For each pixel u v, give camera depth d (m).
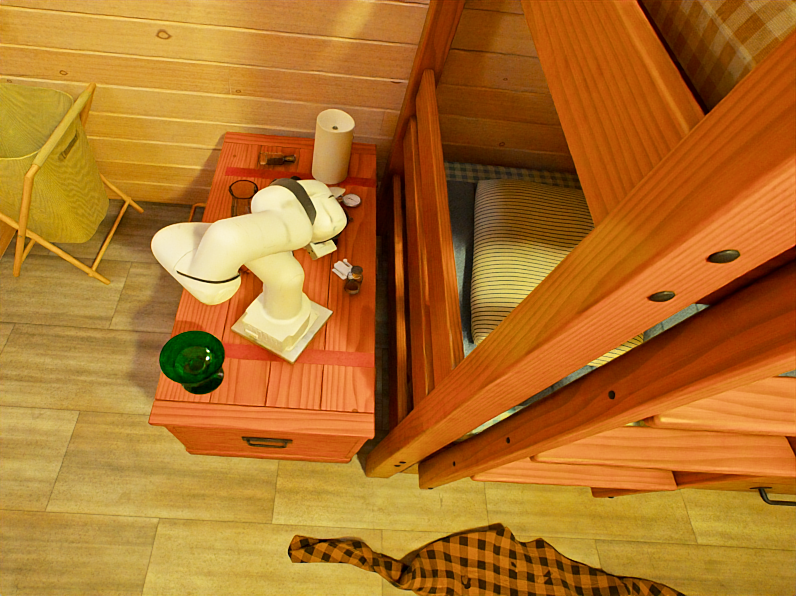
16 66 1.420
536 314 0.476
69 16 1.273
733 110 0.267
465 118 1.527
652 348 0.440
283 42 1.316
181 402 1.056
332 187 1.362
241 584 1.280
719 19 0.385
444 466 1.008
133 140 1.677
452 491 1.455
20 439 1.437
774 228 0.279
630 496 1.488
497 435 0.760
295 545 1.338
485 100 1.459
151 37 1.318
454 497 1.446
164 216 1.953
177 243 0.775
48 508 1.342
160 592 1.256
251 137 1.547
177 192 1.922
